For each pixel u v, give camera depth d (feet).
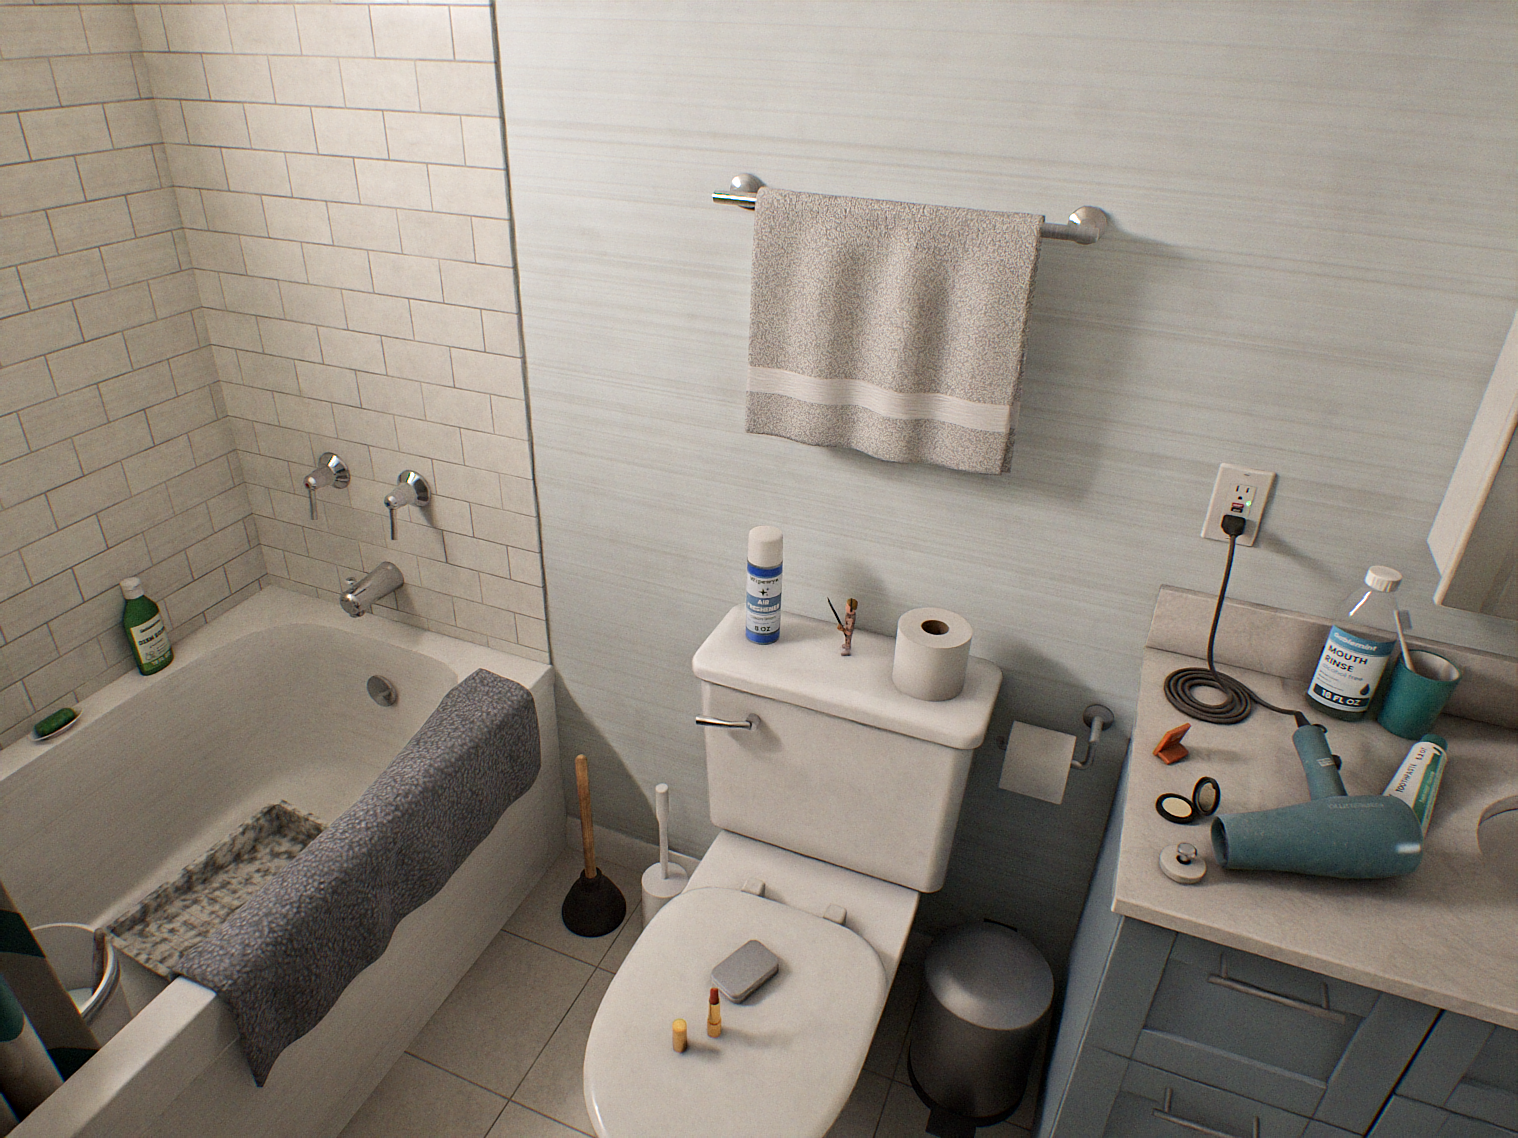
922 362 4.340
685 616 5.912
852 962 4.751
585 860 6.503
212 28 5.261
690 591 5.809
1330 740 4.189
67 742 5.758
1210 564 4.548
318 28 5.016
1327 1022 3.415
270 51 5.189
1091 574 4.799
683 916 4.969
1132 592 4.759
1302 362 4.014
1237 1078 3.659
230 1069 4.454
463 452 5.959
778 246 4.370
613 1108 4.082
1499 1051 3.200
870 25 4.059
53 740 5.715
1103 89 3.843
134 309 5.826
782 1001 4.543
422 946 5.756
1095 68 3.820
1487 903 3.408
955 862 5.985
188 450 6.392
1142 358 4.252
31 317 5.269
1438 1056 3.271
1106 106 3.866
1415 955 3.211
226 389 6.516
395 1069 5.727
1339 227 3.746
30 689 5.704
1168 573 4.646
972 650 5.255
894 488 4.996
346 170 5.352
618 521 5.776
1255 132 3.712
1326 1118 3.583
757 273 4.451
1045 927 5.949
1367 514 4.182
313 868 4.848
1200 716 4.284
